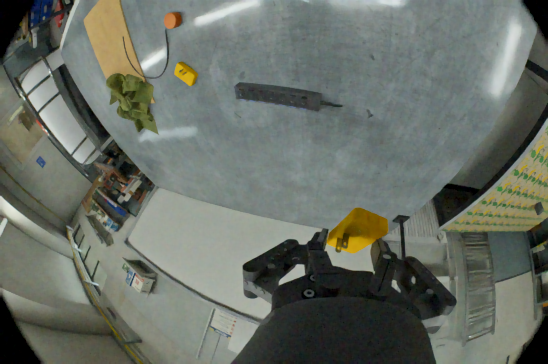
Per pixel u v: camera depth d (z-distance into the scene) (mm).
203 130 484
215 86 343
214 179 740
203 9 190
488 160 645
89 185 2337
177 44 256
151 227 962
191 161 666
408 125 282
